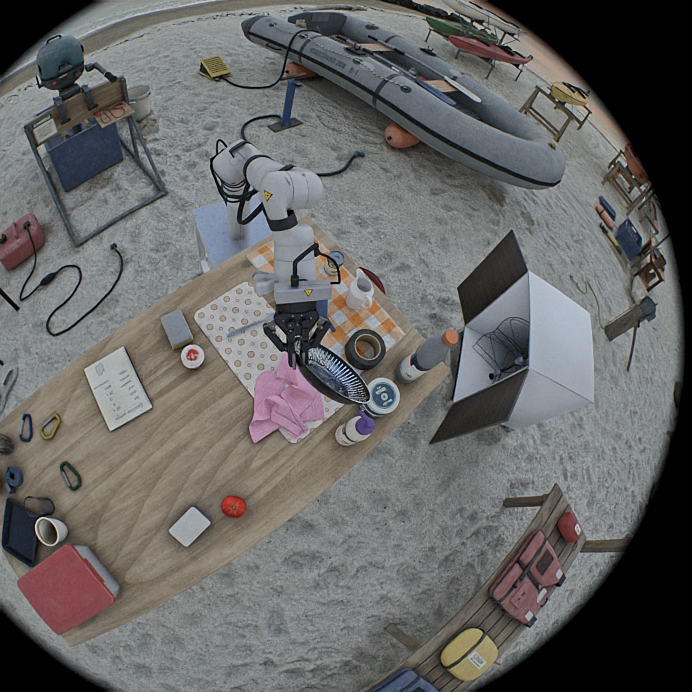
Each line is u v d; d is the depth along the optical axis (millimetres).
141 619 1253
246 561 1471
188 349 990
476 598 1114
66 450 870
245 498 904
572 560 1187
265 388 1020
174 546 824
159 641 1214
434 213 2448
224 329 1072
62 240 1972
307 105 2809
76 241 1943
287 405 983
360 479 1690
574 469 1831
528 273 1416
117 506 840
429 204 2478
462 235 2410
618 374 2220
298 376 1019
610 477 1834
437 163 2728
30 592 575
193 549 829
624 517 1701
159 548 815
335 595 1444
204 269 1774
